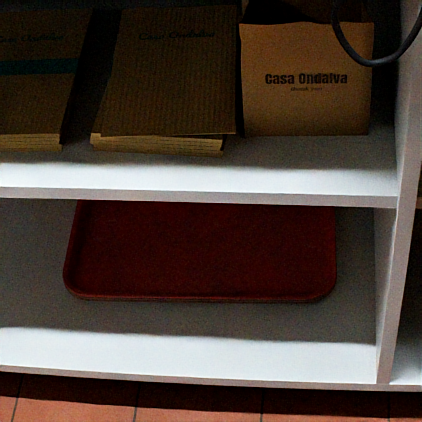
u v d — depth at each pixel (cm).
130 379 138.2
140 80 117.4
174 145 111.2
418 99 93.4
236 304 144.3
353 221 154.1
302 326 140.7
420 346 136.7
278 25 101.5
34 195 111.6
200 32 123.3
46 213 159.8
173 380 137.2
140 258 149.9
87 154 113.6
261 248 149.6
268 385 135.7
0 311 146.1
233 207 156.0
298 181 108.3
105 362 138.5
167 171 110.7
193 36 122.8
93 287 146.5
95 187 109.7
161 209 156.7
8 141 113.5
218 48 120.8
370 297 143.5
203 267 147.8
